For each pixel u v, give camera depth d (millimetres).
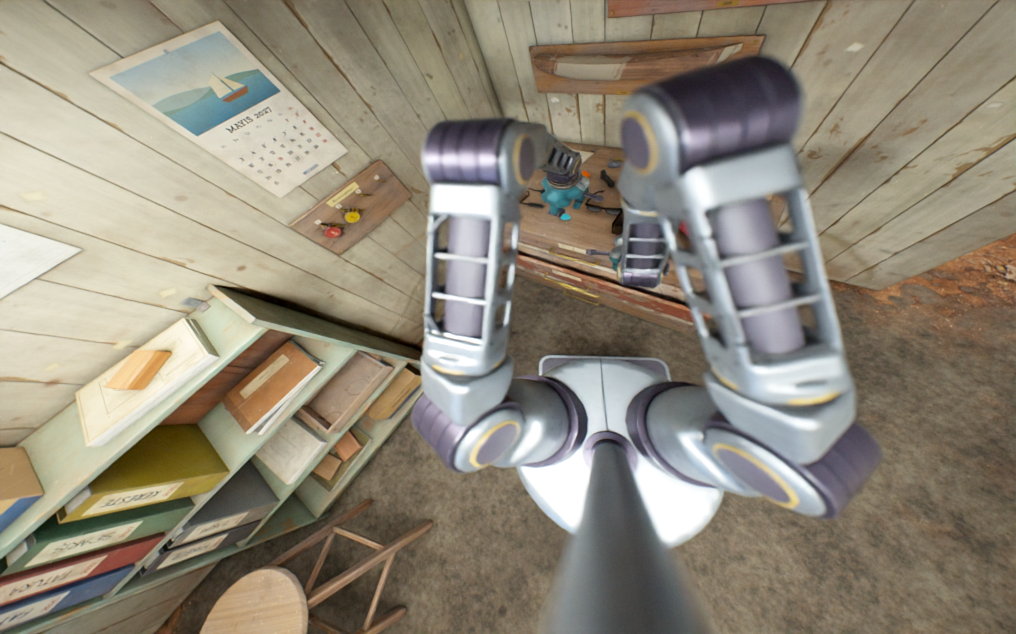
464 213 350
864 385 1350
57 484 673
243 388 1085
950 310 1452
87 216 700
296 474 1204
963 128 867
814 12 796
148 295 841
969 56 745
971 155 913
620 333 1723
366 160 1160
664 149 249
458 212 352
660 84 243
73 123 633
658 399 533
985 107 810
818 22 808
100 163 681
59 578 716
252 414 1014
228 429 1040
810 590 1044
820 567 1069
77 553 721
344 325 1425
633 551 129
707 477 419
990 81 766
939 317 1444
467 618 1176
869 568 1045
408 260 1568
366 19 960
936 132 901
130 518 791
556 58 1170
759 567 1098
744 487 397
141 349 838
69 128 632
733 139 237
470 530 1335
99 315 784
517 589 1195
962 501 1091
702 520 469
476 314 390
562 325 1828
